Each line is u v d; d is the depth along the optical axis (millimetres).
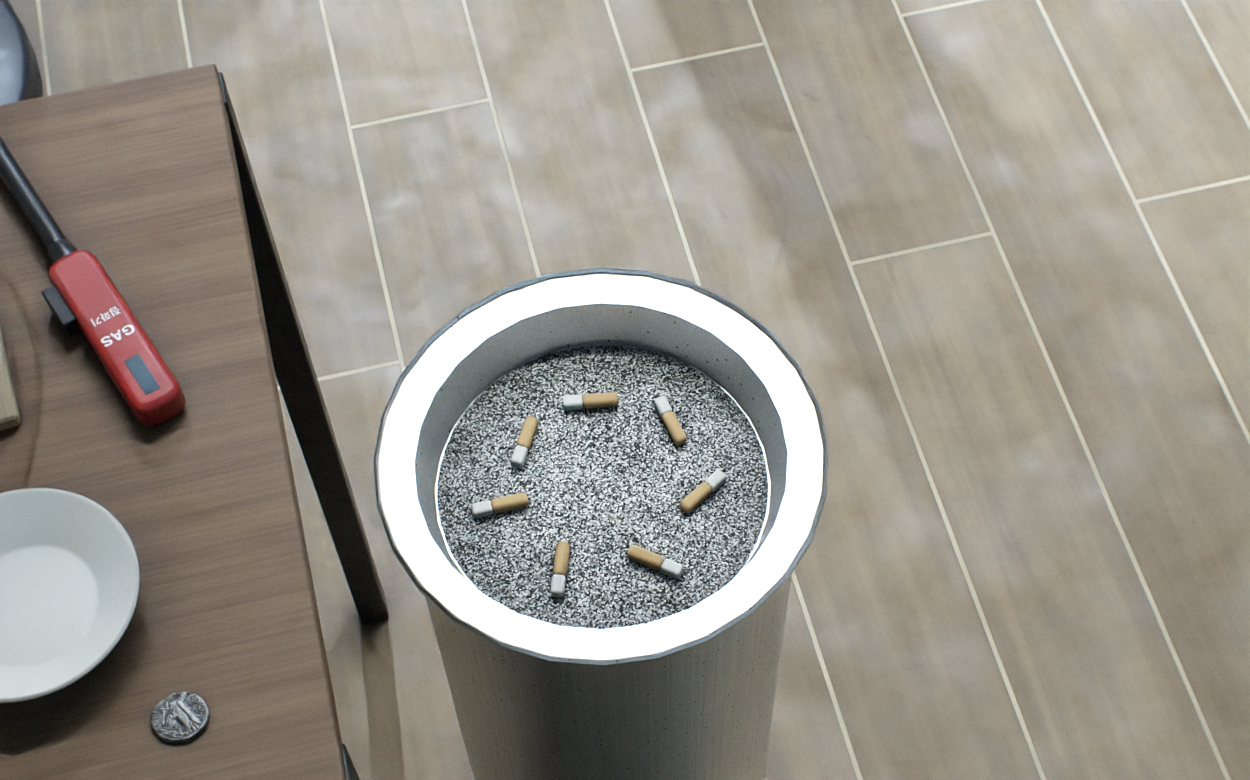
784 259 1849
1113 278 1831
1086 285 1827
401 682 1632
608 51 1988
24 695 833
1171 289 1823
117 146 1020
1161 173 1894
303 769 840
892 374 1780
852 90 1956
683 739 1149
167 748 846
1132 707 1608
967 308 1816
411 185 1904
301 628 874
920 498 1713
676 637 996
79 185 1007
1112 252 1846
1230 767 1580
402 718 1615
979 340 1798
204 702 854
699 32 1999
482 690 1127
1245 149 1907
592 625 1038
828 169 1904
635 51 1988
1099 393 1766
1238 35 1983
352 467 1740
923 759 1588
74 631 867
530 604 1045
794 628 1651
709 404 1108
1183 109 1935
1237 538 1687
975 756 1589
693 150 1920
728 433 1097
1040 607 1656
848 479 1724
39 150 1020
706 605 1006
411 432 1064
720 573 1052
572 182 1902
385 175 1911
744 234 1866
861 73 1967
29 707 857
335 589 1678
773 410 1072
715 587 1048
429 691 1627
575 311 1109
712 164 1910
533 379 1119
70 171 1012
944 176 1897
